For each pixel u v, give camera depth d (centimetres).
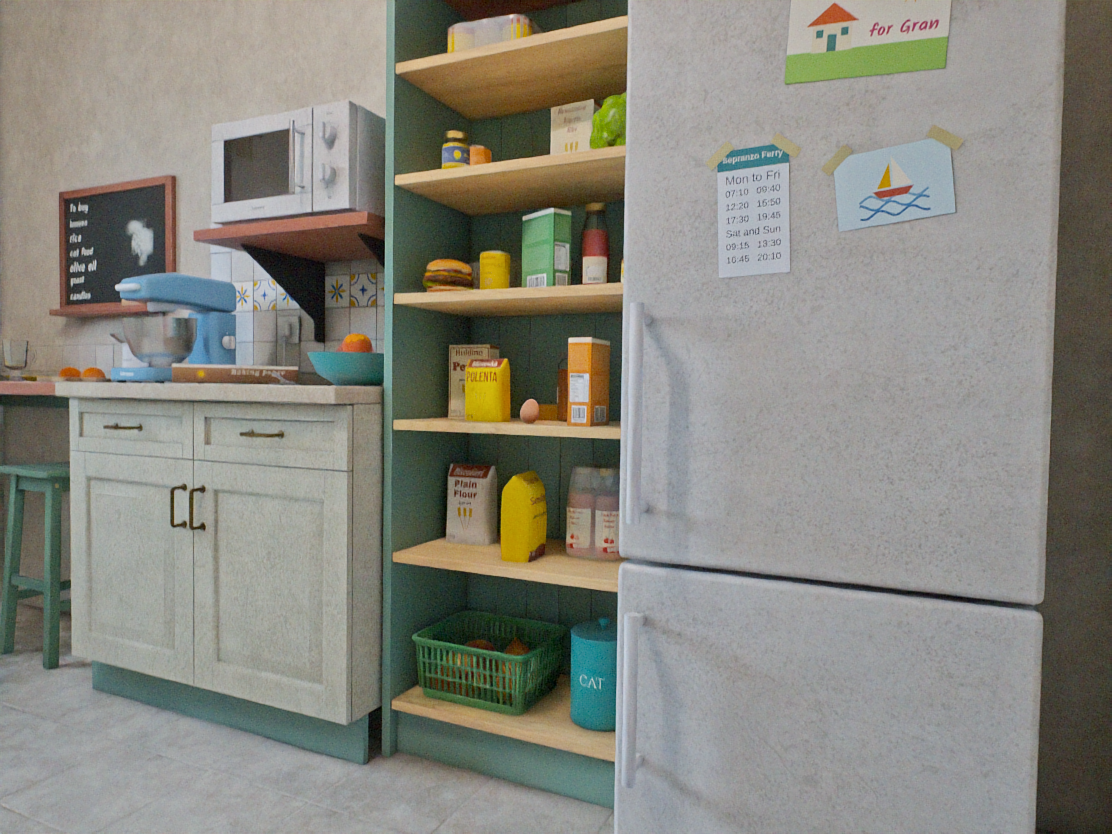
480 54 167.7
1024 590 99.2
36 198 294.6
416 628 191.6
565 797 166.1
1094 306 150.3
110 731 194.5
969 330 101.1
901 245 104.3
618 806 124.5
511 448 205.9
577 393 161.4
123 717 202.8
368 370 193.7
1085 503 151.8
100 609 209.6
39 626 277.1
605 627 173.3
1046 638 155.3
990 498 100.5
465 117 205.7
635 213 120.6
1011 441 99.3
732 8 113.3
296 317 237.1
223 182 196.4
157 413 197.4
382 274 223.7
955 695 102.9
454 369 195.3
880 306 105.7
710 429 116.3
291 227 185.8
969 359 101.2
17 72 297.7
